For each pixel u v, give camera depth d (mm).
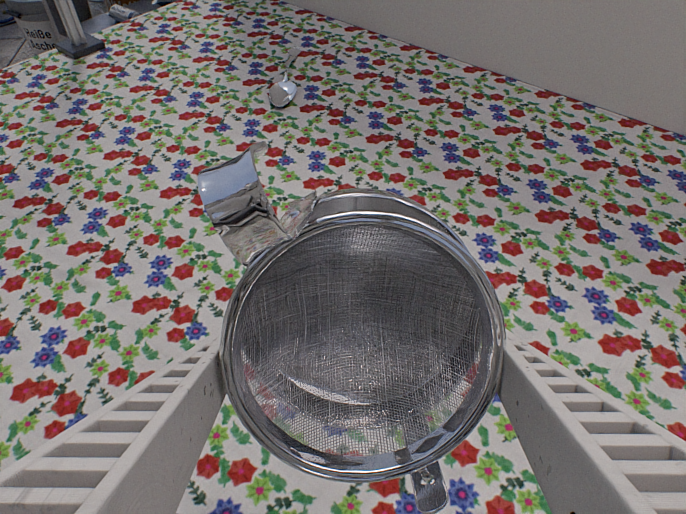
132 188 644
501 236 572
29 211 619
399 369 180
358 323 170
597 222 584
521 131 709
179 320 504
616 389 444
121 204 624
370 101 770
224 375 132
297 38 919
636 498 74
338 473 140
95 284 538
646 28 651
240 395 134
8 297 529
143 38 934
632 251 553
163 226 596
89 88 815
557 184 631
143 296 526
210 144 704
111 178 658
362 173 654
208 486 397
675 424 422
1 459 414
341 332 177
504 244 564
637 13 648
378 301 166
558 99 762
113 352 481
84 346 486
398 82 806
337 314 176
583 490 88
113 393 452
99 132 730
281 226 77
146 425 98
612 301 508
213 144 704
